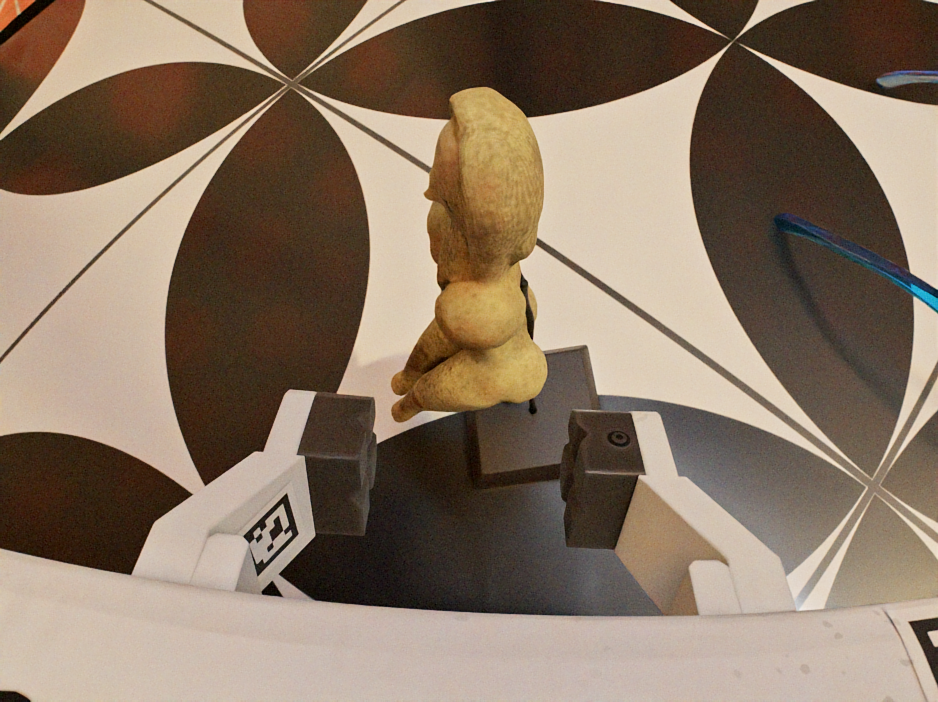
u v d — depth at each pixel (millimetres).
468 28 318
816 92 279
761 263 246
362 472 102
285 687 58
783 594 79
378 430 236
